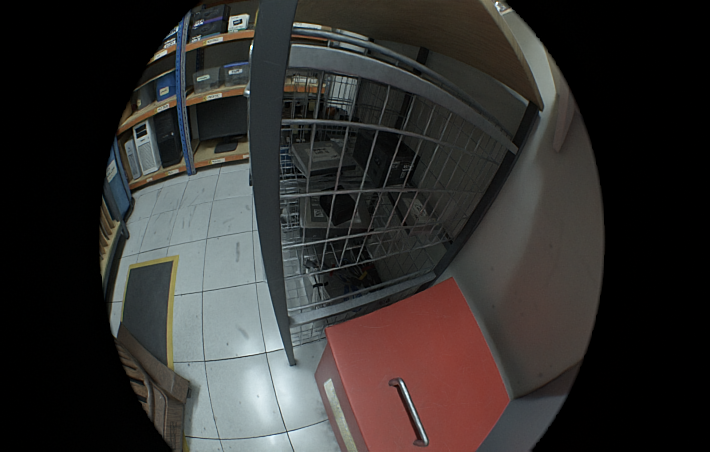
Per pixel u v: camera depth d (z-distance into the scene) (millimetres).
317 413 577
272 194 158
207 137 1127
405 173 545
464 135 431
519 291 331
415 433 217
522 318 317
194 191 1048
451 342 334
